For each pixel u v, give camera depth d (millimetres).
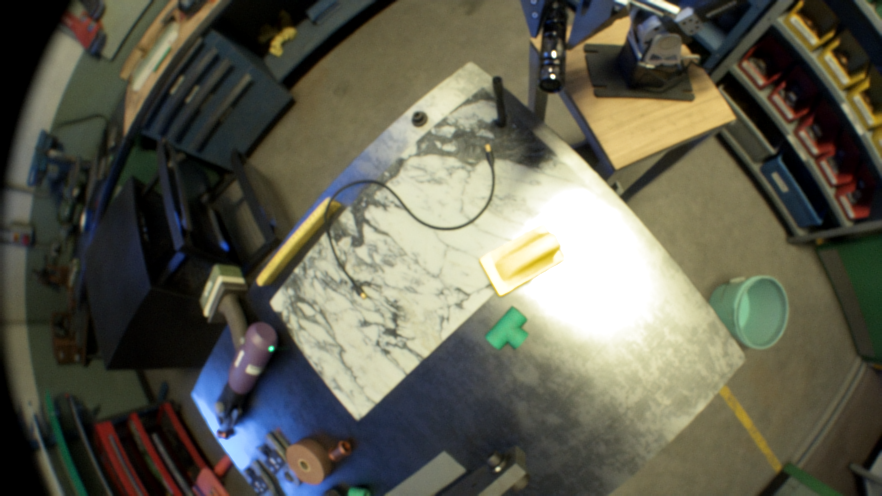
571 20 1441
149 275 576
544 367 525
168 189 624
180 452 1180
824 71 615
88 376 688
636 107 522
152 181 674
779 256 1395
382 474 517
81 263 532
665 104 522
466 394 524
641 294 530
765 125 1238
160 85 554
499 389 524
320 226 532
